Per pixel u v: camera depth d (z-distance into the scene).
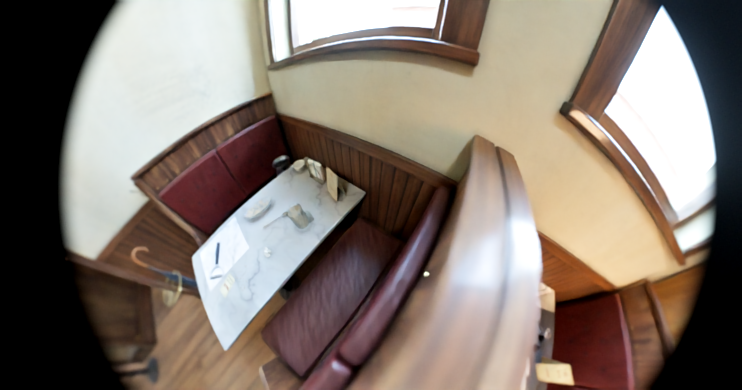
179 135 0.262
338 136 0.627
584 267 0.215
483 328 0.062
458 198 0.329
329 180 0.695
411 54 0.281
